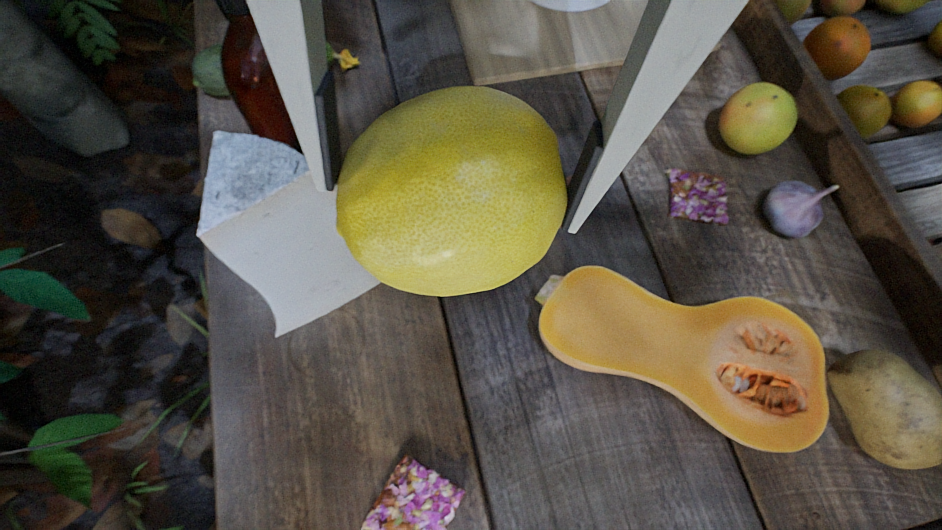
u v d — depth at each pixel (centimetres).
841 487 43.9
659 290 50.0
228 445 42.2
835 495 43.6
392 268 13.8
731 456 44.2
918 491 44.1
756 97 51.7
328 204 37.7
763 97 51.4
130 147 131.9
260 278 38.7
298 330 46.3
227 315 46.4
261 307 46.9
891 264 50.7
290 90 12.1
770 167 56.7
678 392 40.9
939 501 43.9
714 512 42.4
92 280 115.1
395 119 13.5
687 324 43.0
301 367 45.0
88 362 108.3
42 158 121.0
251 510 40.4
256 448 42.2
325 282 43.9
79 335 109.6
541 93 58.8
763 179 56.0
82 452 101.2
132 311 116.3
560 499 42.1
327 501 41.0
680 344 42.3
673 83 11.2
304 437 42.7
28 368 103.1
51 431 57.8
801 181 56.2
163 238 126.4
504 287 49.2
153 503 103.0
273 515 40.4
